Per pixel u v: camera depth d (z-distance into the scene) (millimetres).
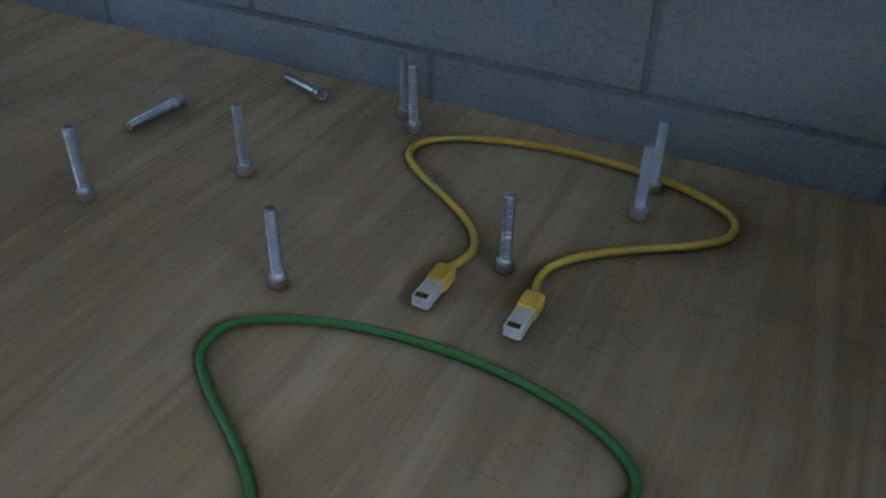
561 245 573
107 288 528
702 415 451
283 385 463
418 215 600
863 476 420
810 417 451
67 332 495
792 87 656
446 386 465
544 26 720
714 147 710
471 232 575
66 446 426
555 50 727
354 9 796
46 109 721
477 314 514
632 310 520
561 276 546
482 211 605
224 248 564
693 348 493
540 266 554
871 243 581
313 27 828
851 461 427
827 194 632
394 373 472
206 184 628
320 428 439
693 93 693
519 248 570
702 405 456
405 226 589
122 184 626
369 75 829
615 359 484
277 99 743
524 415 448
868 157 658
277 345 489
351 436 435
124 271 542
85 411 446
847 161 667
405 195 621
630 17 683
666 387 467
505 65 756
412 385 465
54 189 619
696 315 517
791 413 453
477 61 767
